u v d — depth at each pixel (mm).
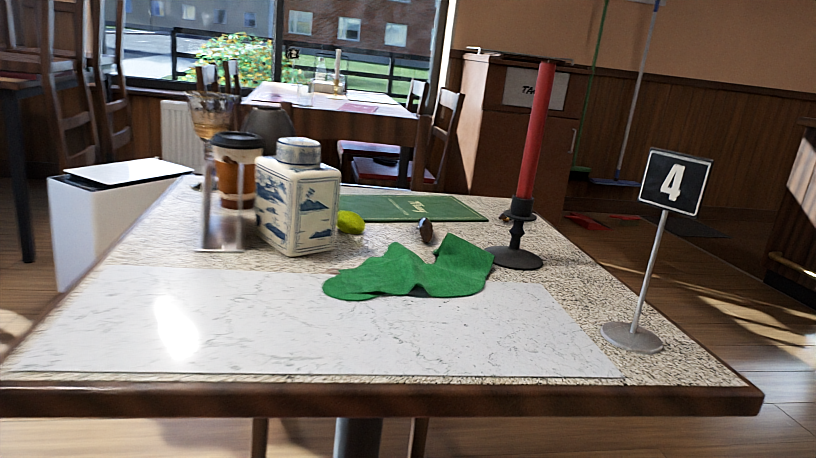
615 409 509
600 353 565
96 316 522
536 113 737
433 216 957
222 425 1474
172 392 435
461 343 552
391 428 1541
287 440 1448
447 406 479
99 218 1862
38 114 3267
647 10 3749
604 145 4019
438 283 677
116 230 1931
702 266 3232
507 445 1528
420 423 1217
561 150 3360
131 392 430
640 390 512
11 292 2022
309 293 621
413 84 3279
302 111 1375
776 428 1753
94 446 1351
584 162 4035
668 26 3814
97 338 487
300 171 694
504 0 3552
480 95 3224
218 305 570
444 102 2713
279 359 488
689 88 3995
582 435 1608
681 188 546
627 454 1550
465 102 3502
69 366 444
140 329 509
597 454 1535
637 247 3446
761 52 4010
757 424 1762
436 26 3697
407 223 918
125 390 430
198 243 722
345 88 3208
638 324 645
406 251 739
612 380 521
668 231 3890
